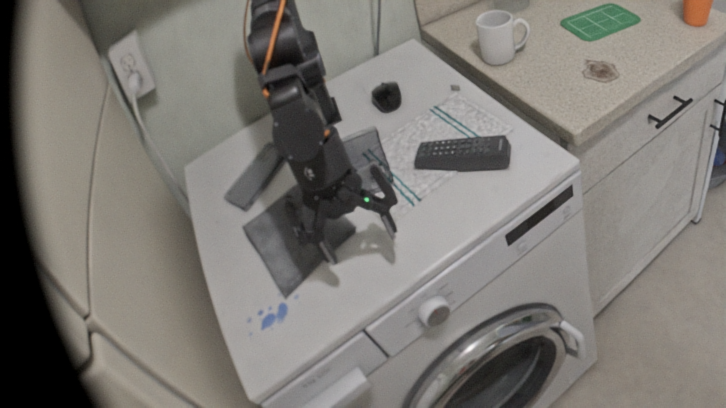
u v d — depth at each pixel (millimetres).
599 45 1081
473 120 820
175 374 258
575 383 1242
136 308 252
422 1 1075
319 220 442
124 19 450
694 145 1421
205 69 657
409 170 705
